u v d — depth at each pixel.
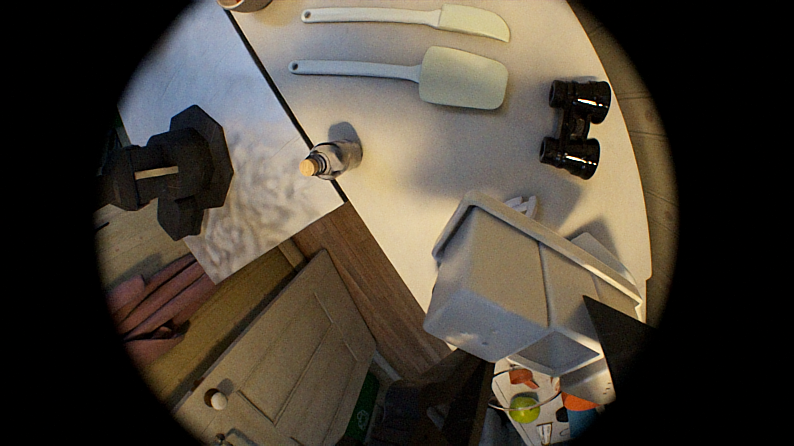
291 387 0.845
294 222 0.390
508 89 0.221
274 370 0.803
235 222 0.429
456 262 0.111
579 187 0.237
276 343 0.864
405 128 0.264
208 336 0.774
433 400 0.081
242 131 0.349
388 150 0.278
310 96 0.274
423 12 0.202
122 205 0.248
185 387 0.602
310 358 1.003
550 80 0.205
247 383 0.683
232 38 0.291
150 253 0.708
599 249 0.206
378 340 1.572
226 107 0.340
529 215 0.219
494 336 0.092
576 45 0.182
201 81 0.332
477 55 0.202
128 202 0.257
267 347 0.810
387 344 1.569
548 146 0.207
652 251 0.248
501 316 0.084
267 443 0.629
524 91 0.217
